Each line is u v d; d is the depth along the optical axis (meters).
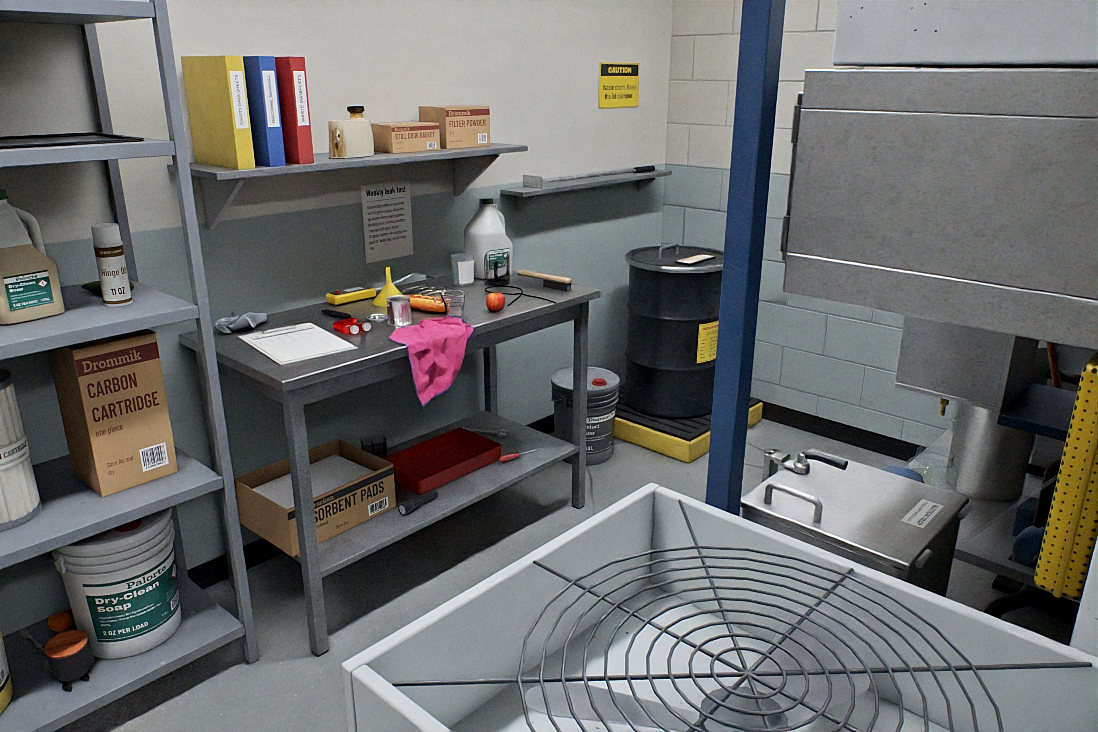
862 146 1.252
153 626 2.265
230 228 2.567
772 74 1.284
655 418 3.861
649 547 1.357
